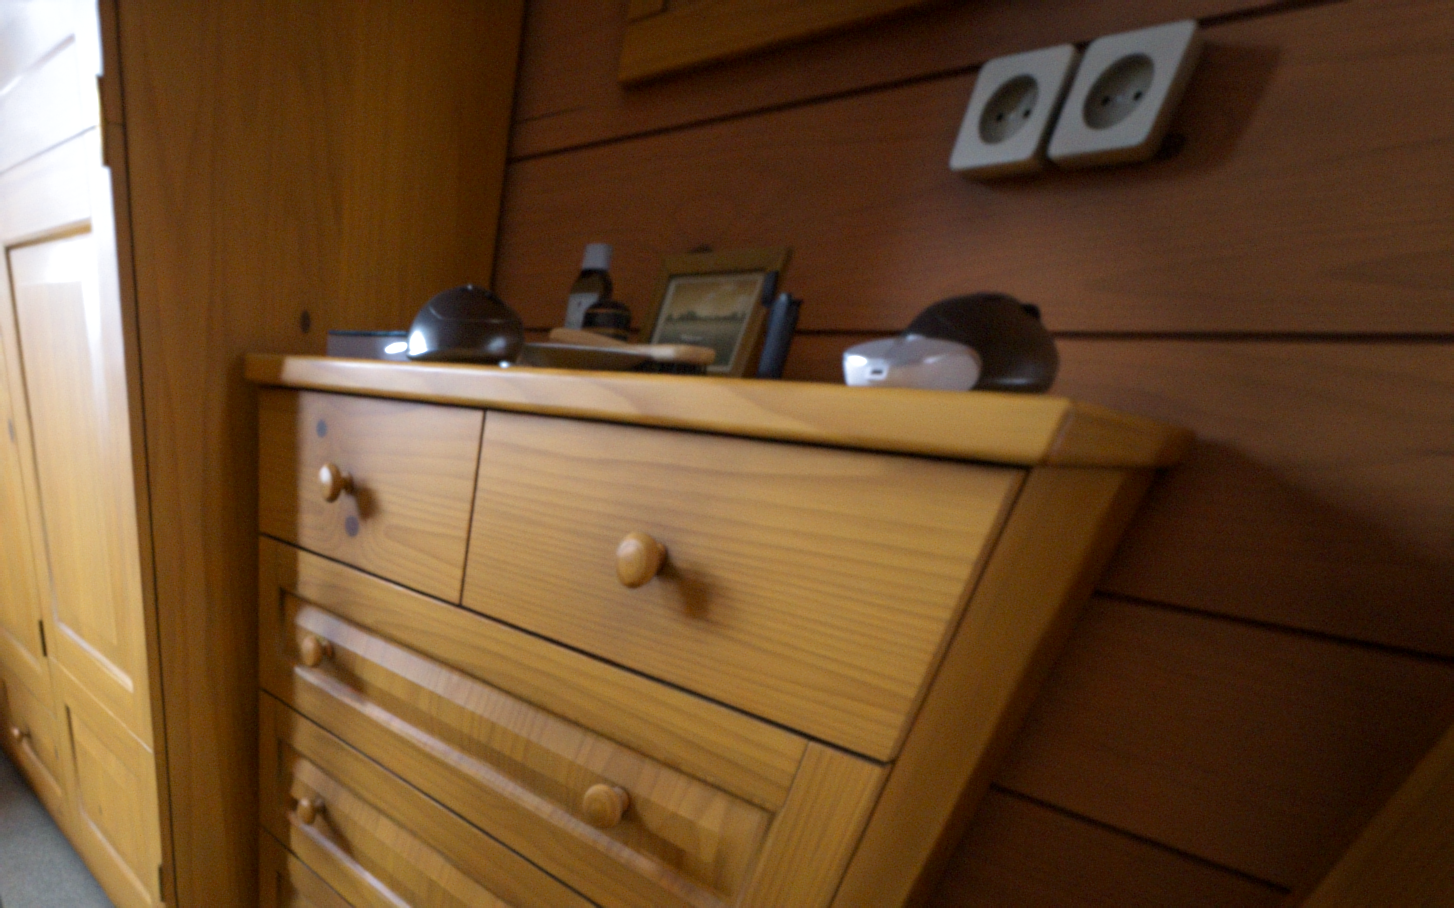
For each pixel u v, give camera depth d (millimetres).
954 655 426
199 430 873
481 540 643
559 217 954
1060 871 715
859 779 451
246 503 949
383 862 889
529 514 597
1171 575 611
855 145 704
